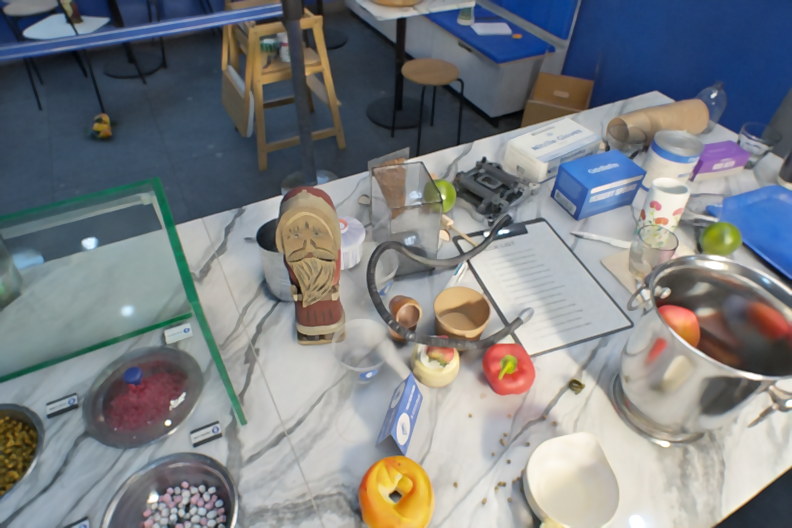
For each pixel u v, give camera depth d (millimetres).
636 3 2507
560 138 1208
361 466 695
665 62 2471
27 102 3224
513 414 757
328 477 683
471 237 1037
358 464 697
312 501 661
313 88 2869
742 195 1139
